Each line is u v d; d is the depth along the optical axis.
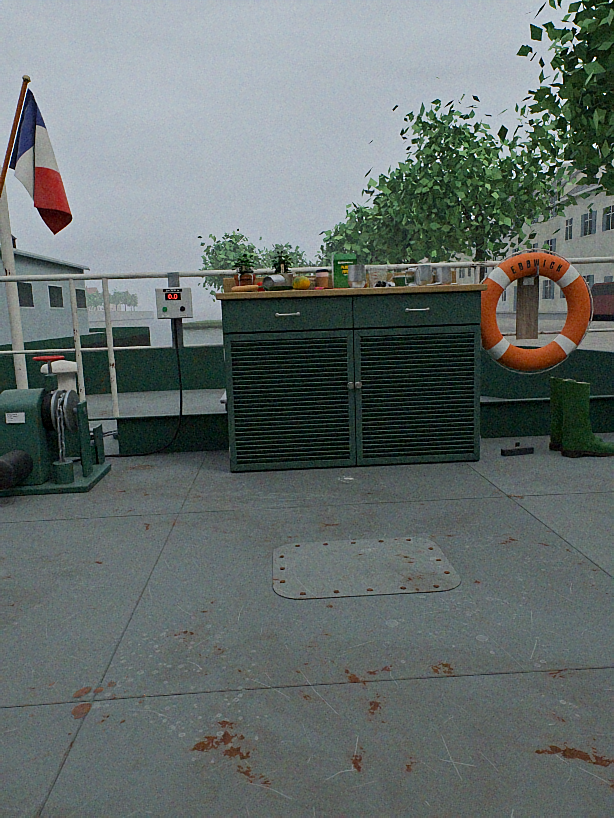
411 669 1.311
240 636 1.467
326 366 2.905
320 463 2.965
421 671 1.303
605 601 1.580
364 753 1.071
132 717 1.189
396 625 1.492
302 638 1.448
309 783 1.009
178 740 1.121
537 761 1.042
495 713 1.164
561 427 3.153
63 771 1.058
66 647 1.450
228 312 2.832
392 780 1.010
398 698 1.216
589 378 4.178
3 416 2.725
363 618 1.530
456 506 2.355
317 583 1.727
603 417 3.554
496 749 1.072
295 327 2.860
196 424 3.430
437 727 1.131
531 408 3.523
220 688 1.268
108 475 2.999
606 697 1.203
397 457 2.982
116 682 1.304
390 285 2.915
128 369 6.232
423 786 0.996
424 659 1.346
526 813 0.939
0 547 2.103
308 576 1.774
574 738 1.094
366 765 1.044
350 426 2.945
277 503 2.466
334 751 1.079
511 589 1.660
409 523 2.187
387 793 0.984
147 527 2.242
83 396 3.367
